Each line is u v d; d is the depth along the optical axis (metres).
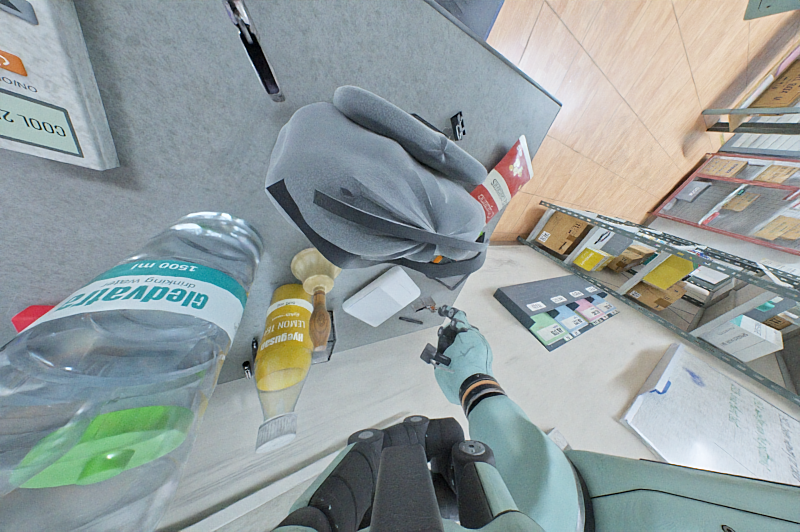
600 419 0.572
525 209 1.690
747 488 0.097
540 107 0.310
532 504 0.119
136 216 0.192
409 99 0.228
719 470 0.521
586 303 1.134
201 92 0.163
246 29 0.132
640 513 0.105
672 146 2.139
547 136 1.282
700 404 0.704
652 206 3.156
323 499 0.068
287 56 0.170
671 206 3.125
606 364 0.777
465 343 0.270
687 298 1.631
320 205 0.124
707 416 0.666
